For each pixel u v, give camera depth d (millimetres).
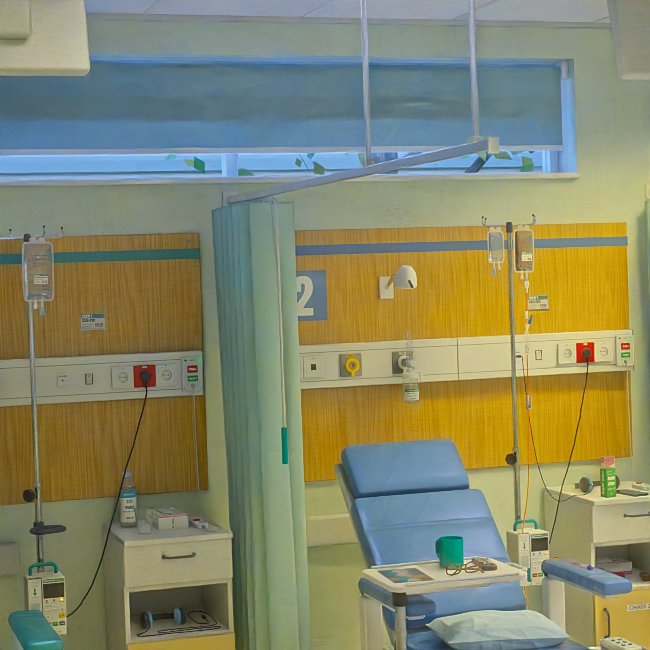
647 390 6699
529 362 6438
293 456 5636
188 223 6060
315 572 6253
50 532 5452
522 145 6549
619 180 6635
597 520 6153
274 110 6217
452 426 6403
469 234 6408
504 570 4940
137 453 6000
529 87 6559
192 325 6056
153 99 6065
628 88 6639
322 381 6162
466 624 5083
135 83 6042
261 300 5527
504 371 6404
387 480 5824
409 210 6343
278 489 5576
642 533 6216
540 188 6522
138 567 5588
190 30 6046
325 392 6230
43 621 4770
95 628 5983
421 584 4759
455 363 6336
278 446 5572
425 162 4123
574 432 6576
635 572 6515
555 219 6546
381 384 6243
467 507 5800
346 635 6299
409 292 6332
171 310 6029
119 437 5977
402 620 4808
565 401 6560
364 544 5631
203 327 6088
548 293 6524
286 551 5595
